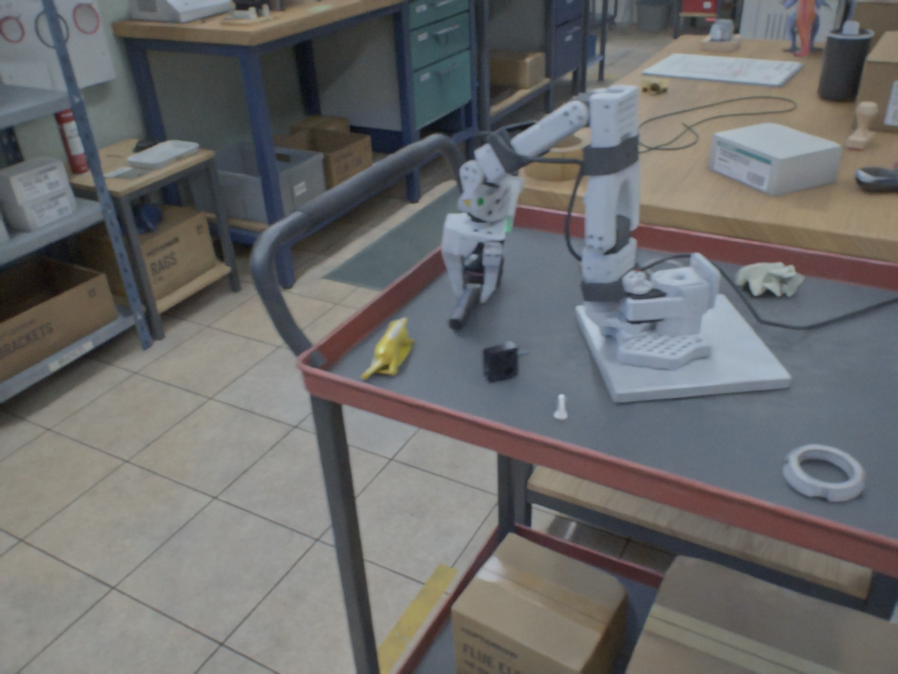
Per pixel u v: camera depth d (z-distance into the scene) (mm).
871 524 594
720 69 1723
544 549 1188
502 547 1194
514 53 4226
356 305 2613
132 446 2021
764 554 1353
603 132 686
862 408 716
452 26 3280
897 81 1283
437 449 1951
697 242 990
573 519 1724
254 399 2175
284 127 3350
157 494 1859
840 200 1086
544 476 1550
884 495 619
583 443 692
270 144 2482
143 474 1924
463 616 1096
